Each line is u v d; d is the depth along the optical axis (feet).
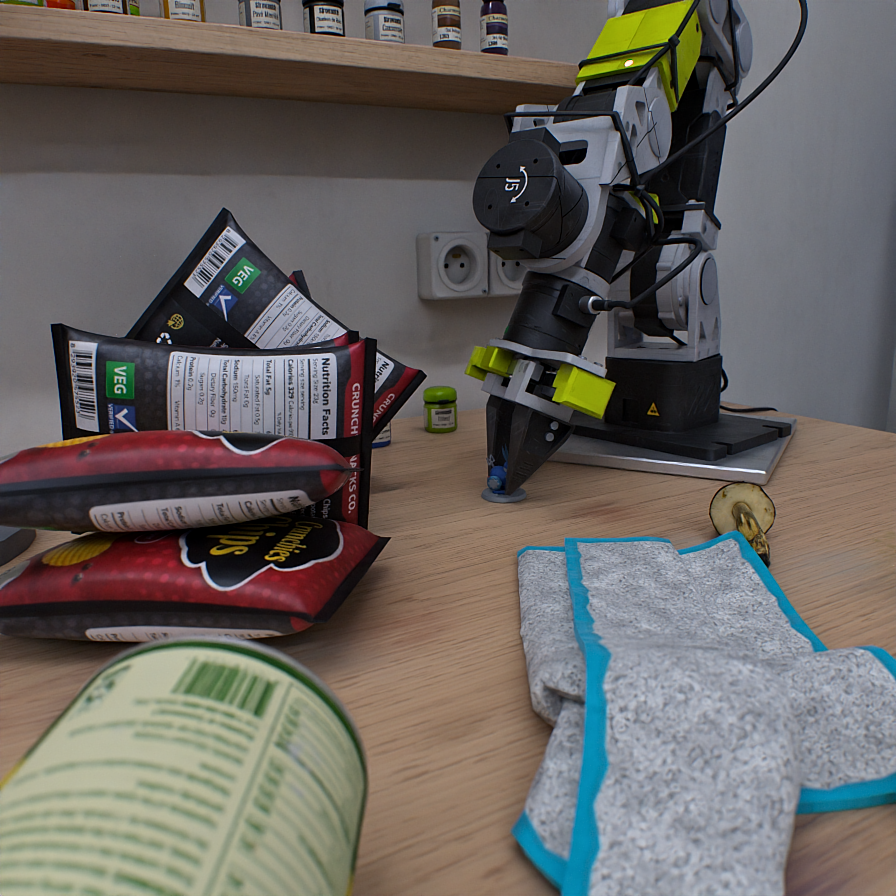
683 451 1.822
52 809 0.368
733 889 0.534
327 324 1.536
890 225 3.665
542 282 1.539
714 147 1.897
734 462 1.754
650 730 0.667
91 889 0.322
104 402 1.230
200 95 2.117
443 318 2.627
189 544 1.009
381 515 1.564
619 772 0.648
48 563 0.990
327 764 0.492
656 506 1.563
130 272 2.131
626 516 1.508
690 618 0.982
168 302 1.518
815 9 3.138
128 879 0.332
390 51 1.923
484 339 2.721
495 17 2.080
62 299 2.065
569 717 0.752
